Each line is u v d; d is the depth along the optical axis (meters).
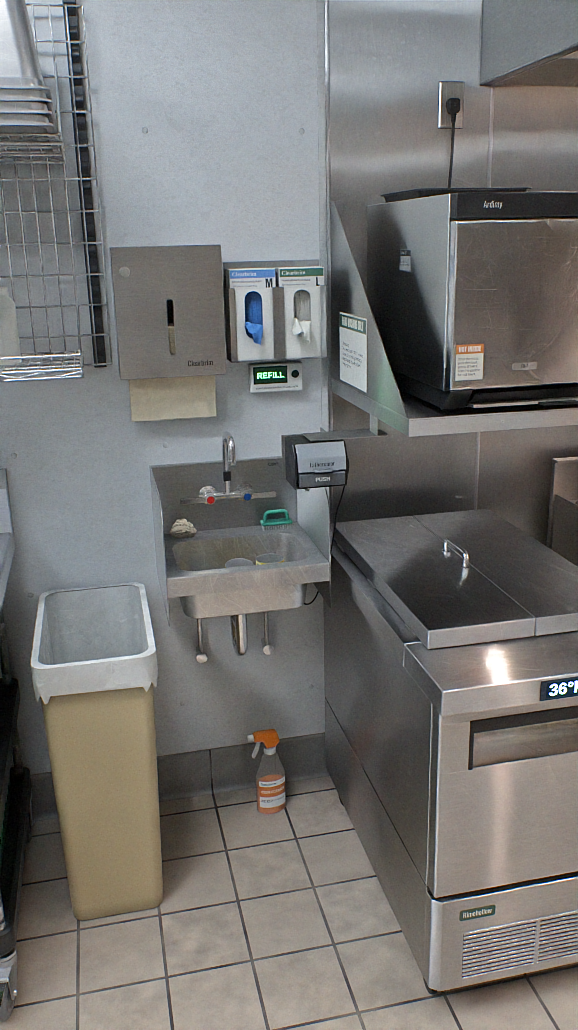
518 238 1.800
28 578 2.456
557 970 2.072
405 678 1.895
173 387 2.351
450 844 1.802
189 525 2.446
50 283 2.250
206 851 2.503
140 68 2.157
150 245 2.279
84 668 2.025
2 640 2.400
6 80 1.599
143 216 2.255
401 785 1.989
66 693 2.033
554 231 1.813
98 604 2.486
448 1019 1.947
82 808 2.149
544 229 1.807
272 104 2.249
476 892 1.871
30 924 2.248
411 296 2.037
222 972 2.087
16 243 2.171
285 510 2.499
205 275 2.220
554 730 1.813
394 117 2.325
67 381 2.329
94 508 2.442
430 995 2.011
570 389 1.957
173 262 2.193
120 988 2.048
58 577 2.475
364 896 2.318
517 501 2.736
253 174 2.286
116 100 2.165
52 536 2.438
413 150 2.360
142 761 2.146
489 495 2.708
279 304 2.319
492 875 1.852
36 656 2.066
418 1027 1.929
